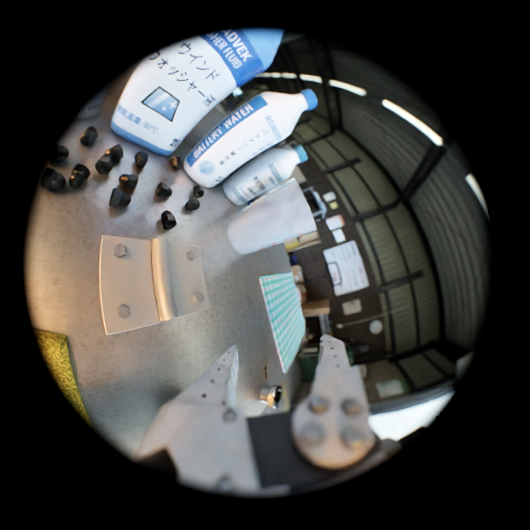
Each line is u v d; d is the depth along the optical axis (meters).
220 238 0.212
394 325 1.834
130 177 0.078
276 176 0.226
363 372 1.575
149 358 0.071
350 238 2.560
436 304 1.245
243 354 0.169
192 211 0.170
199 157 0.151
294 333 0.363
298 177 2.675
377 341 1.893
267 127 0.119
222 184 0.269
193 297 0.131
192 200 0.156
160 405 0.055
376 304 2.075
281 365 0.246
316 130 3.293
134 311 0.074
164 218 0.115
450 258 0.882
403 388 0.763
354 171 2.623
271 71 2.697
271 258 0.388
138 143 0.089
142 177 0.103
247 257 0.270
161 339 0.088
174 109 0.072
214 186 0.238
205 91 0.064
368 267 2.280
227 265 0.207
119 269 0.071
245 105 0.099
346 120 2.131
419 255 1.655
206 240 0.182
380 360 1.729
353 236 2.523
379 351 1.805
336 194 2.790
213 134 0.128
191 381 0.091
